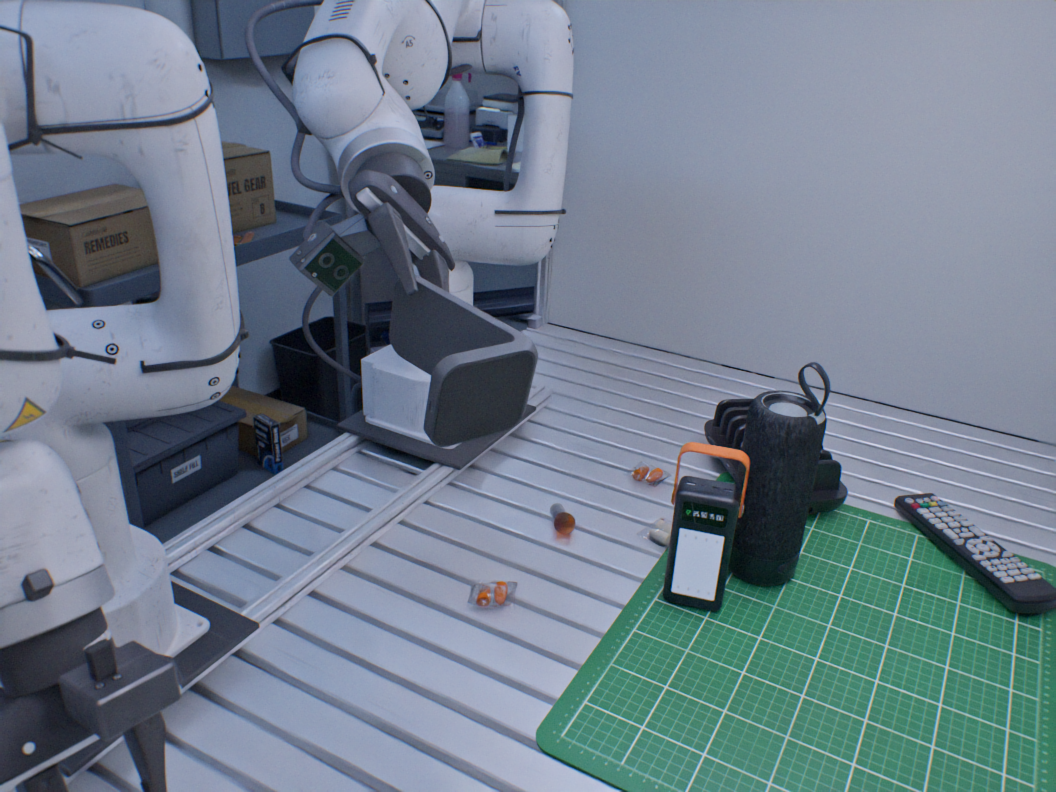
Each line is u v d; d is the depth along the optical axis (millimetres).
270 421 2368
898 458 1091
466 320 611
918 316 1166
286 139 2783
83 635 488
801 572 869
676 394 1236
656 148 1259
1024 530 957
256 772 633
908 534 937
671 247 1303
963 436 1153
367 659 741
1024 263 1082
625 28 1218
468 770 650
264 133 2698
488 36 888
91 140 482
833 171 1152
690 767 650
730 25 1149
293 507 939
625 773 642
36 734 475
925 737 685
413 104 798
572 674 734
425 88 787
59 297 1784
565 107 912
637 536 917
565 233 1381
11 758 465
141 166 501
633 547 906
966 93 1047
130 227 1900
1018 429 1156
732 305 1289
